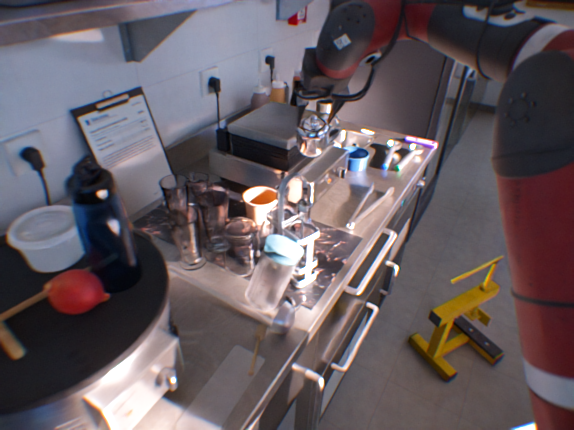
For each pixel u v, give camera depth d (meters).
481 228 2.621
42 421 0.566
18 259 0.749
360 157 1.434
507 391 1.687
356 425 1.560
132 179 1.140
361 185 1.307
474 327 1.890
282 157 1.131
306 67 0.774
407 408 1.619
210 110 1.439
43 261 0.703
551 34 0.506
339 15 0.662
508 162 0.398
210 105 1.431
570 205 0.358
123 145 1.108
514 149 0.390
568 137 0.355
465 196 2.938
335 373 1.355
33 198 0.975
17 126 0.891
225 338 0.809
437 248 2.446
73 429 0.603
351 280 1.113
